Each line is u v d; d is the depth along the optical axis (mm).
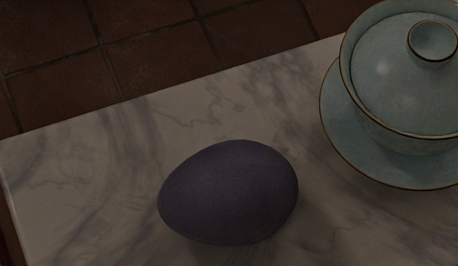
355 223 690
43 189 698
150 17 1856
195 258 677
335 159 711
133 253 679
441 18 671
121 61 1815
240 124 722
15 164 706
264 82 737
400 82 644
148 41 1834
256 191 637
